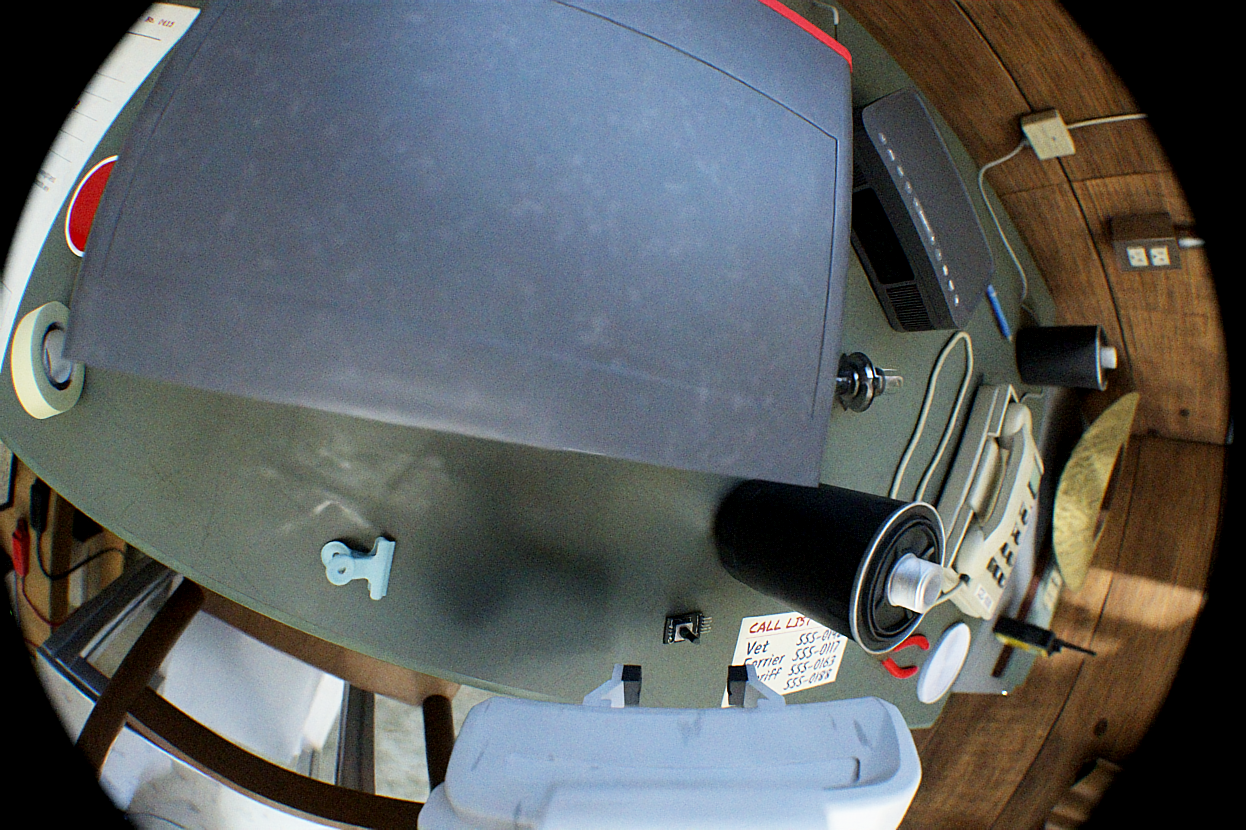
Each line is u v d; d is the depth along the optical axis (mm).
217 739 283
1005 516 350
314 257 122
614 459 276
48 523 335
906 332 373
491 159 139
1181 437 551
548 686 271
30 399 110
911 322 339
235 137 106
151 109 88
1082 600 688
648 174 160
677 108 162
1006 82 322
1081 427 724
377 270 130
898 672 408
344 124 120
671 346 168
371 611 229
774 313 185
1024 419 376
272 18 101
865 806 122
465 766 165
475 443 245
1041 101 308
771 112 180
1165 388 506
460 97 133
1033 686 702
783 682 347
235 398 196
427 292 136
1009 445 388
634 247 160
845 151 197
